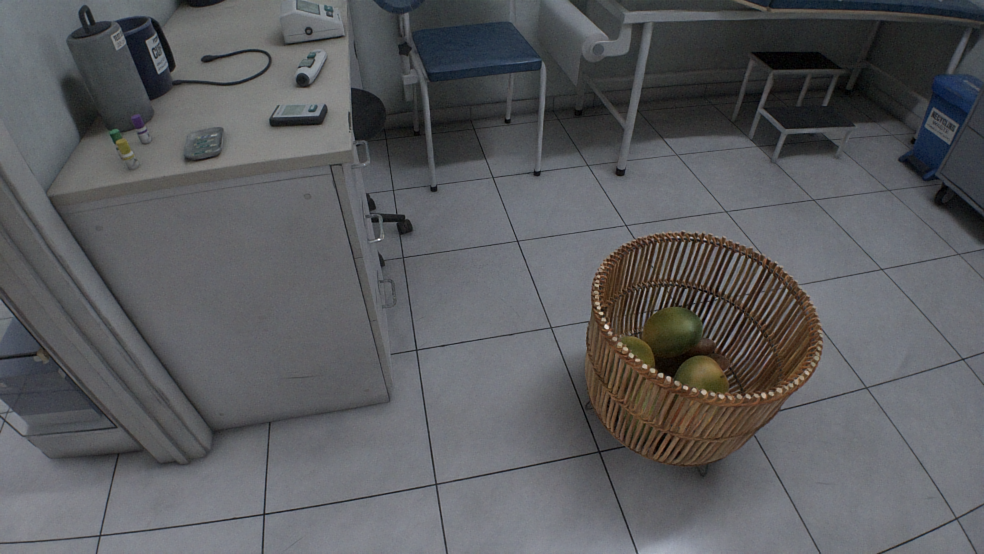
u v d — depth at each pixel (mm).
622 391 1036
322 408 1350
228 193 862
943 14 1783
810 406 1345
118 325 955
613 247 1806
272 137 882
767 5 1669
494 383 1422
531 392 1400
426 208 1981
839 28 2461
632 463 1253
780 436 1287
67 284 830
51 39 833
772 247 1794
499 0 2109
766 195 2010
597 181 2087
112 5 1070
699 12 1679
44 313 861
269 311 1071
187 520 1161
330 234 965
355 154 1238
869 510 1136
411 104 2358
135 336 1014
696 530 1133
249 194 872
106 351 956
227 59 1144
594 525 1151
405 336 1543
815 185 2059
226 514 1174
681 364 1367
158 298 988
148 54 963
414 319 1589
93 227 849
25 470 1233
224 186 852
